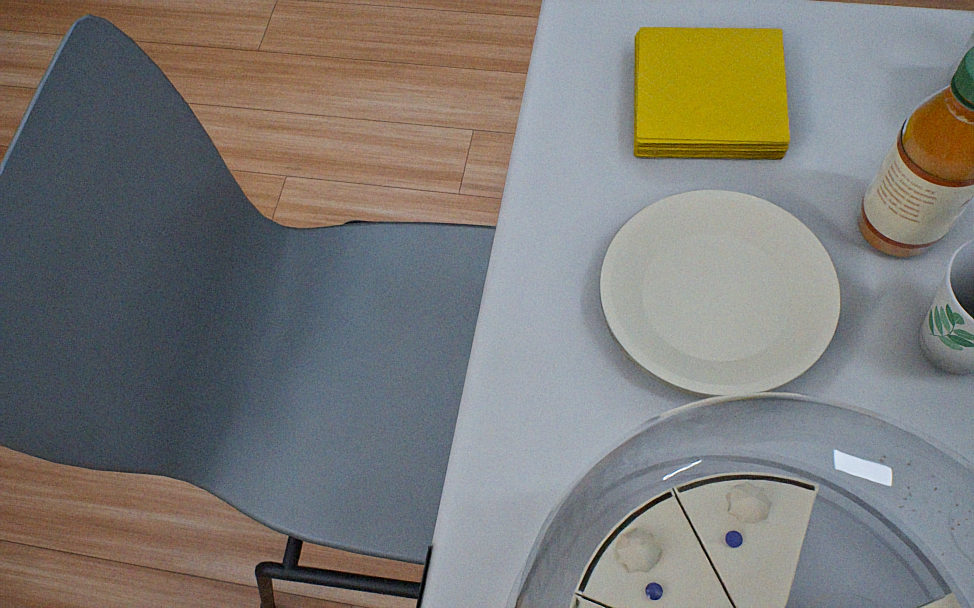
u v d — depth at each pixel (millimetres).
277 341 1029
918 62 787
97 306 818
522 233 745
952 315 598
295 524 936
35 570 1412
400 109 1763
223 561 1392
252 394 996
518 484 650
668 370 652
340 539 925
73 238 793
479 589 619
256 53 1863
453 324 1030
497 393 683
